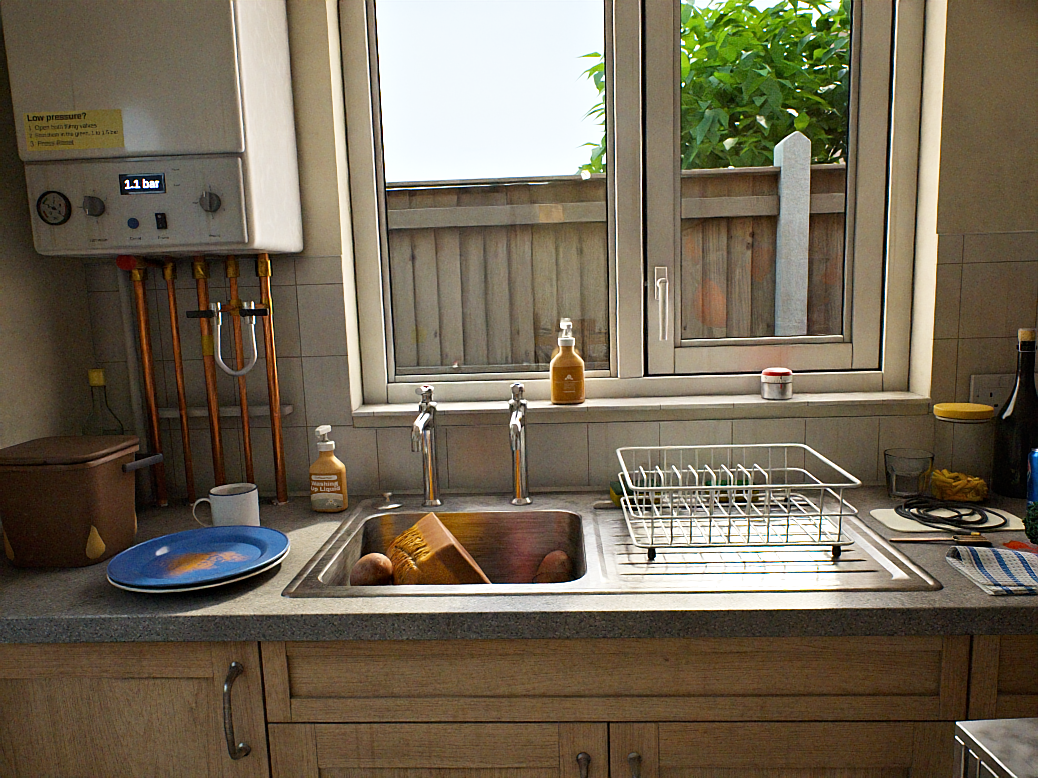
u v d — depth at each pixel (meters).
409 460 1.656
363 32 1.617
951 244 1.536
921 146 1.593
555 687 1.112
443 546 1.194
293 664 1.126
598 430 1.626
